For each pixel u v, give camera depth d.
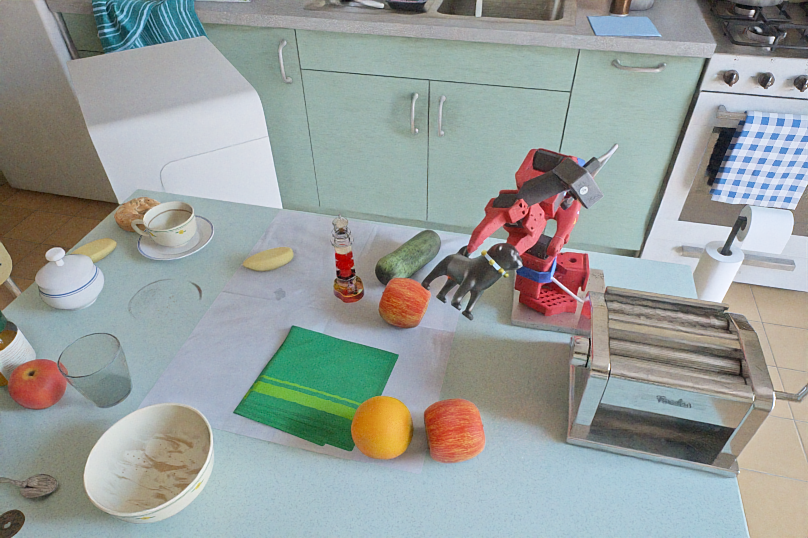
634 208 1.896
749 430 0.613
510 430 0.710
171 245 0.969
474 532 0.614
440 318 0.861
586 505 0.635
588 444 0.682
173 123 1.222
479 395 0.752
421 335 0.834
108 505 0.609
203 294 0.912
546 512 0.630
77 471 0.676
